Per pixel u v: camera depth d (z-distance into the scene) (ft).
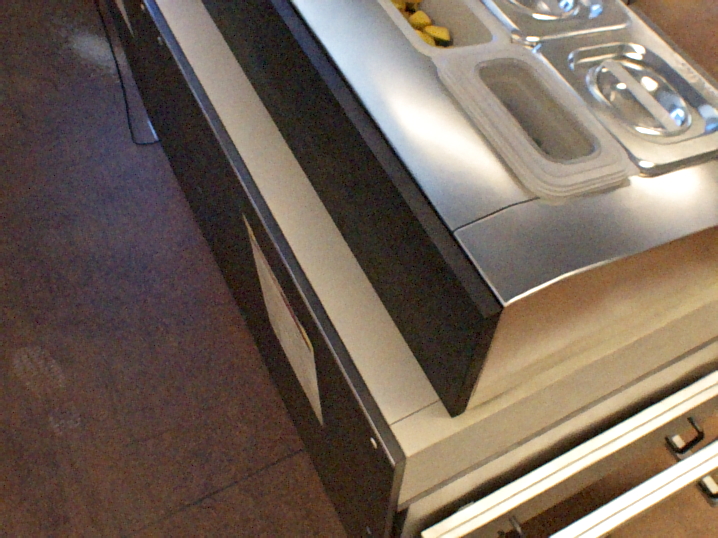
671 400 3.818
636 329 2.364
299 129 2.498
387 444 2.164
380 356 2.315
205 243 6.746
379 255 2.206
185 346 6.189
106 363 6.107
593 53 2.261
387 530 3.018
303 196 2.654
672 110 2.215
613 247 1.751
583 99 2.063
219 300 6.426
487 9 2.289
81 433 5.787
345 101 1.969
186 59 3.035
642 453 4.582
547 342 2.023
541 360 2.151
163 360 6.121
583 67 2.216
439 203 1.766
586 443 3.697
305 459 5.673
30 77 7.897
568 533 3.465
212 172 3.568
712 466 3.633
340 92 1.987
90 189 7.083
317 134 2.304
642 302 2.171
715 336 3.047
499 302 1.636
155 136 7.418
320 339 2.503
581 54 2.234
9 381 6.023
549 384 2.268
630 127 2.075
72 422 5.835
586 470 3.757
